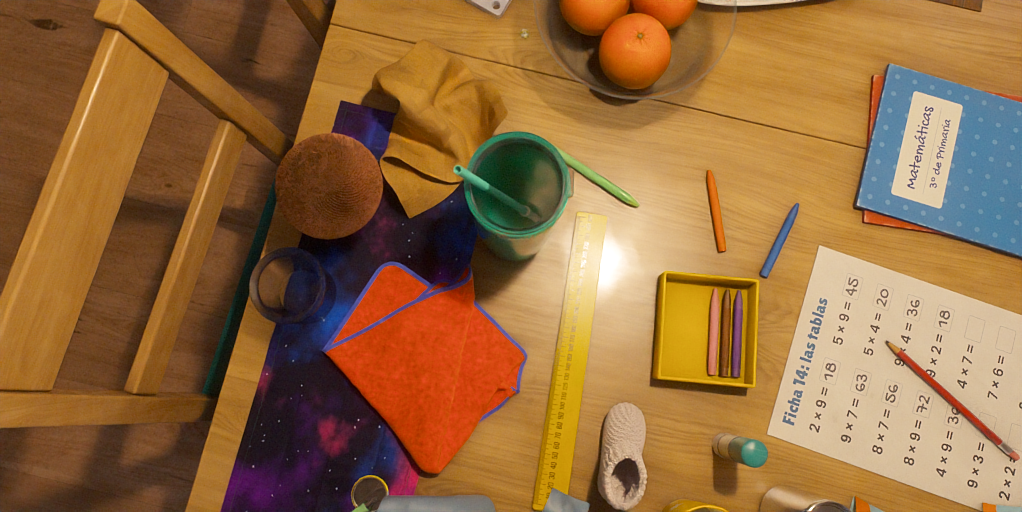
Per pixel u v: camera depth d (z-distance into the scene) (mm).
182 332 1516
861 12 848
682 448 763
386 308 777
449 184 798
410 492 750
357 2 839
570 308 782
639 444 728
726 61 835
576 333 778
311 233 695
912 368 775
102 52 677
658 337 760
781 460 762
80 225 693
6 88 1598
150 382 866
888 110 816
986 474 762
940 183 803
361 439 757
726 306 776
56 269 677
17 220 1549
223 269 1539
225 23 1631
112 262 1538
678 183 810
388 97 758
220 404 762
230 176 927
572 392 767
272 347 770
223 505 744
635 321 784
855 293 792
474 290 786
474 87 789
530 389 770
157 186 1567
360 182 682
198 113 1596
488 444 760
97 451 1474
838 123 825
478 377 752
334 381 766
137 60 714
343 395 765
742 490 756
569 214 802
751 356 757
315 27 1069
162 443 1479
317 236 698
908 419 770
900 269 798
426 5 840
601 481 708
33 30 1621
